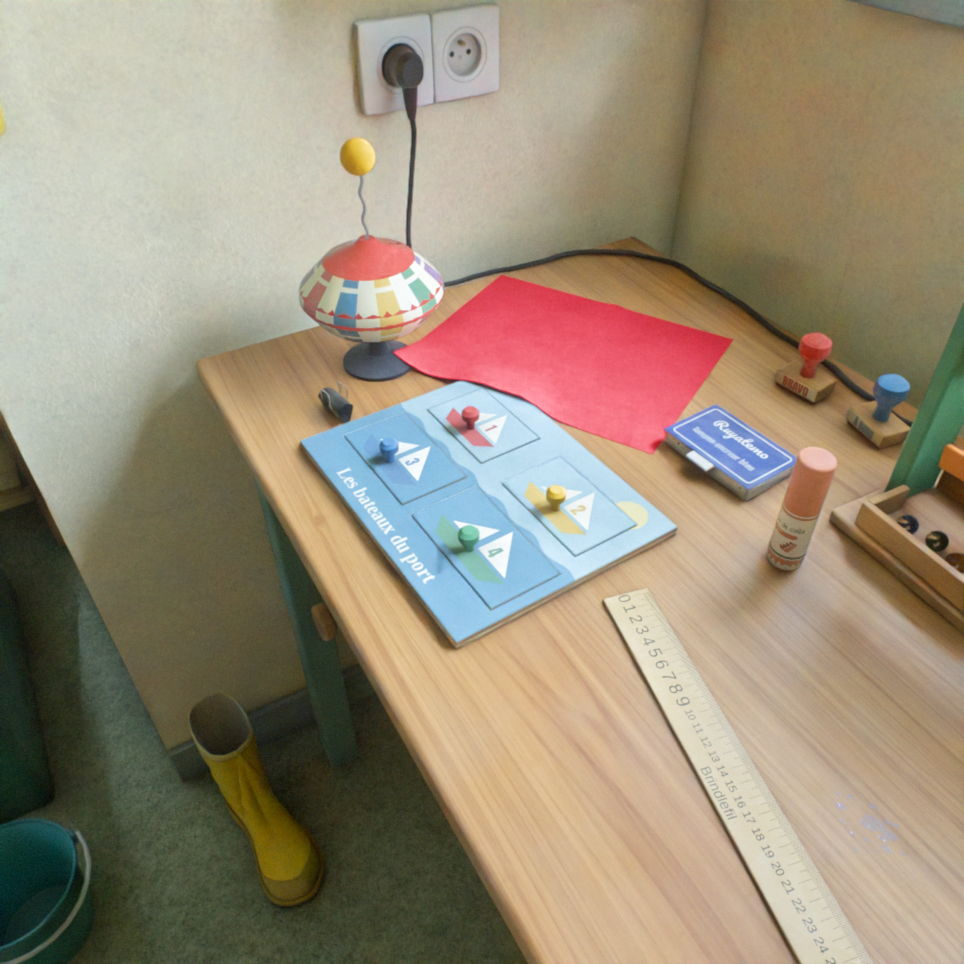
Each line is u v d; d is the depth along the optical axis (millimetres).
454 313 895
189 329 854
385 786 1253
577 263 981
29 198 712
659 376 802
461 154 897
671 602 590
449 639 564
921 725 514
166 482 947
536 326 873
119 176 738
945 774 490
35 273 749
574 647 561
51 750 1303
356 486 672
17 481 1522
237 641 1156
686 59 975
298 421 753
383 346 807
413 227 919
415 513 646
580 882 444
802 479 558
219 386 796
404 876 1153
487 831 466
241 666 1190
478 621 567
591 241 1063
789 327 1004
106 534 946
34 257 741
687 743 503
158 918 1113
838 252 906
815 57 850
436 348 842
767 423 746
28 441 836
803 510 572
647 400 773
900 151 804
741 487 664
